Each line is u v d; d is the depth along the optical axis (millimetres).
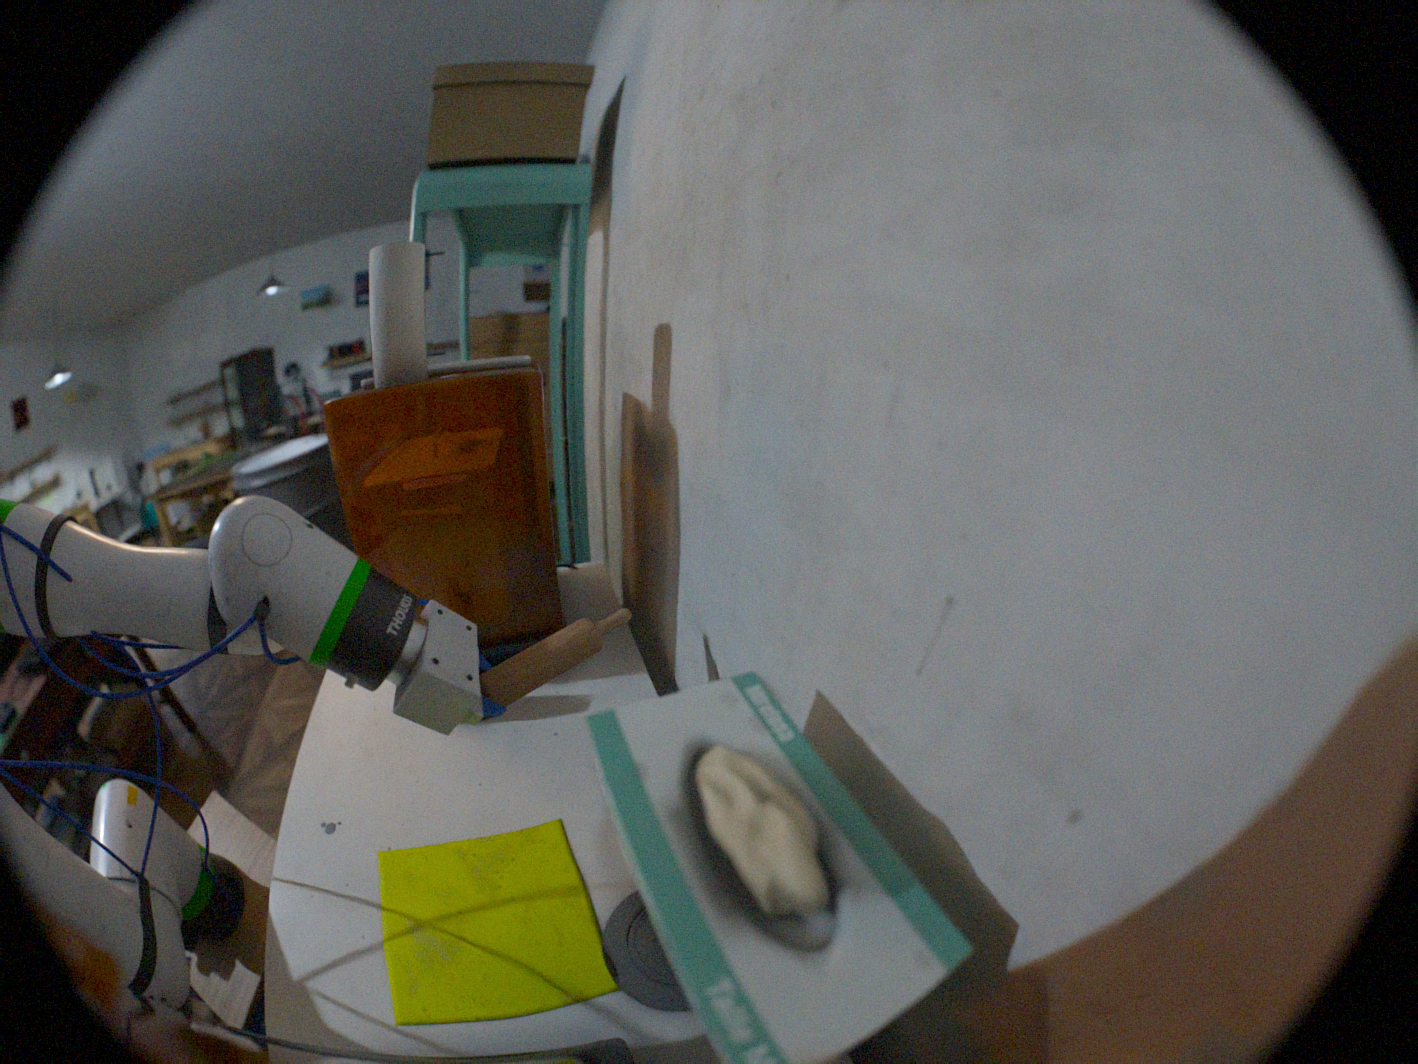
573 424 983
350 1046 119
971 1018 137
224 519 175
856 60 129
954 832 186
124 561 131
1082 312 99
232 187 828
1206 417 65
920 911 138
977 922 158
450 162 551
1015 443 144
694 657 588
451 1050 165
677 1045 217
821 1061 81
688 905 148
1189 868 58
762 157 248
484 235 1168
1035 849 135
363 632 258
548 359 1618
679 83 337
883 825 246
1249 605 57
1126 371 90
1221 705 64
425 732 510
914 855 216
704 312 402
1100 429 107
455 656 332
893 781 237
